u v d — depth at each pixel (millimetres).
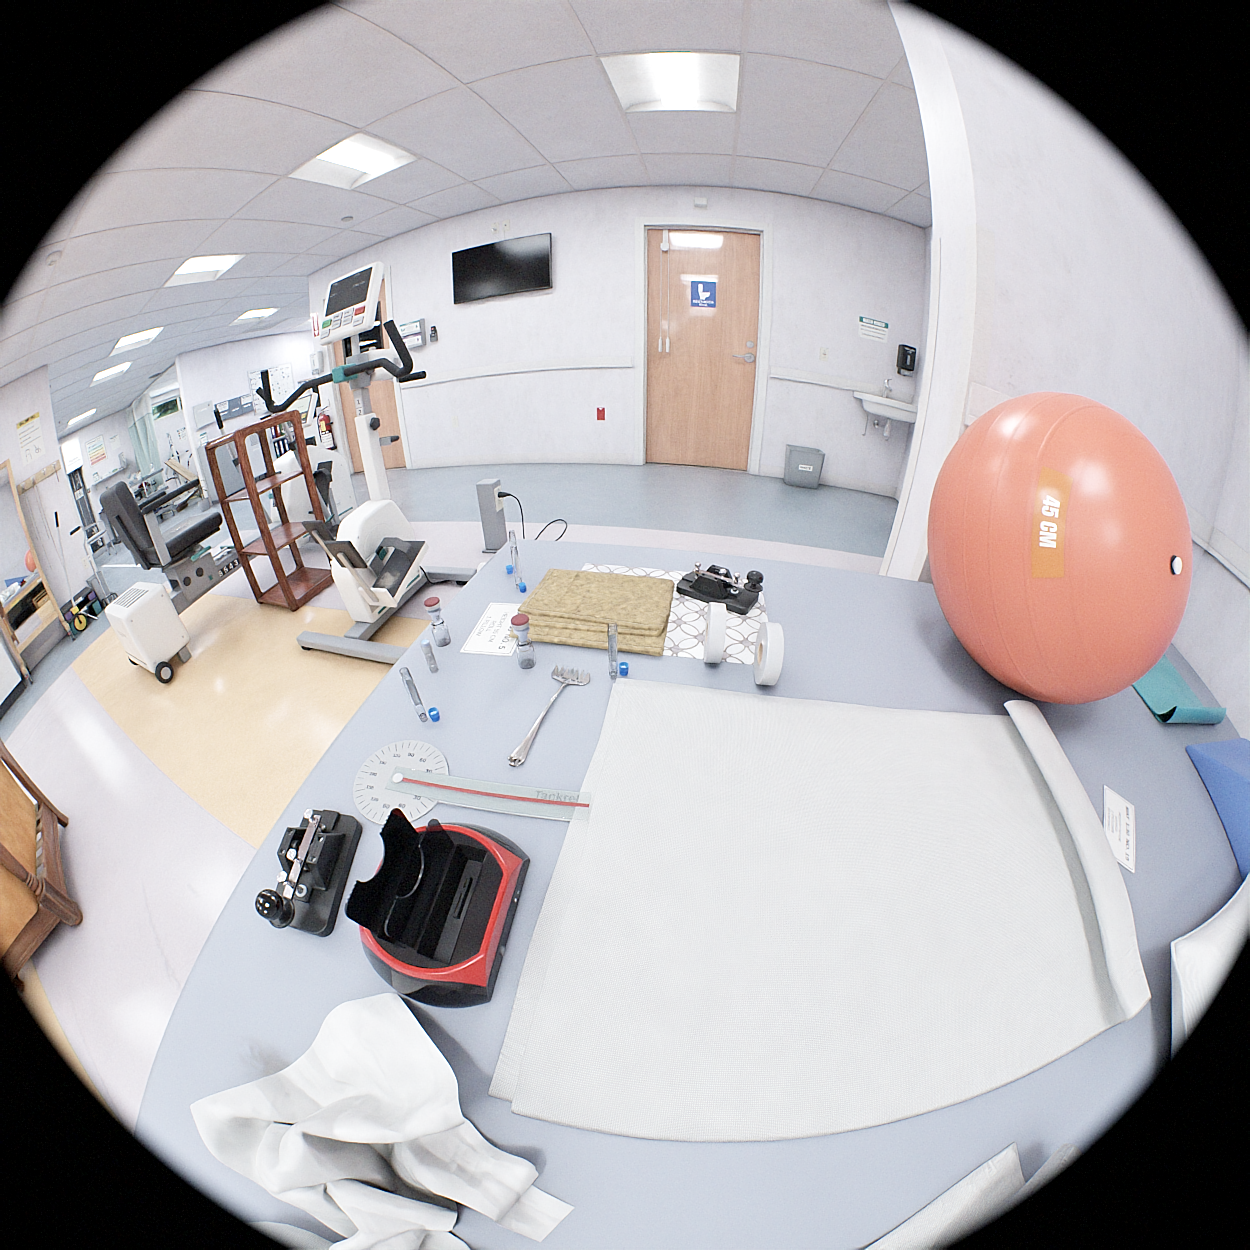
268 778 905
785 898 285
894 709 450
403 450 3822
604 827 346
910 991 195
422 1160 89
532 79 666
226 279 1692
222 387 3783
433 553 2060
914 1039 160
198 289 1550
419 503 2808
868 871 292
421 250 2463
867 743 410
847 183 1404
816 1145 111
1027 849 264
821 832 332
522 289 2616
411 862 279
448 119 874
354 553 1077
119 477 3761
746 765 400
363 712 460
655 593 645
